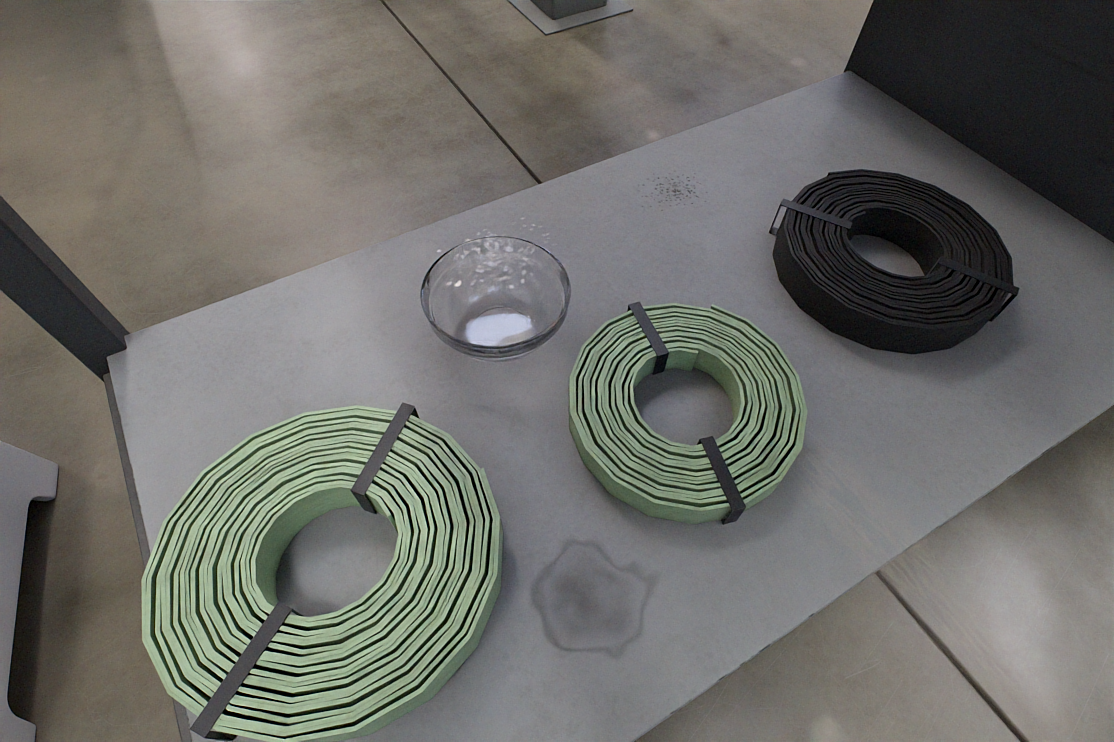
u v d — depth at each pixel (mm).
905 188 689
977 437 559
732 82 1180
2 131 1068
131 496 538
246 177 1008
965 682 600
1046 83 695
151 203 970
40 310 530
